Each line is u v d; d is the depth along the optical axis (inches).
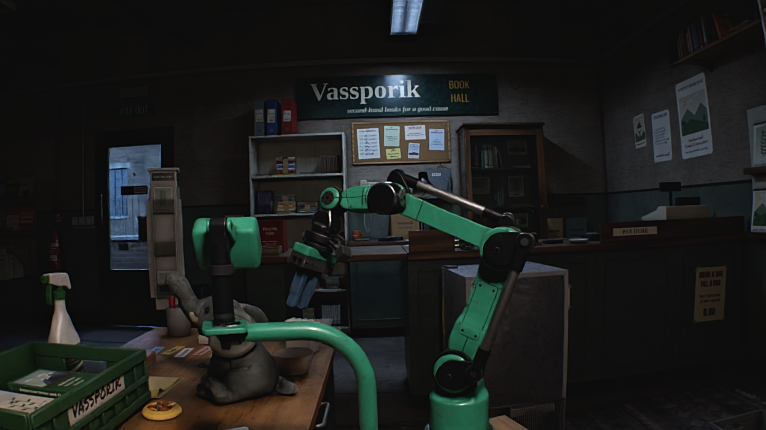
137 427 32.52
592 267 111.50
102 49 196.93
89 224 194.29
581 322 111.31
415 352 110.57
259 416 36.08
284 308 110.19
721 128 121.03
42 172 195.80
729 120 117.07
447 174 195.59
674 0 136.77
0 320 192.44
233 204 197.23
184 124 197.24
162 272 107.81
